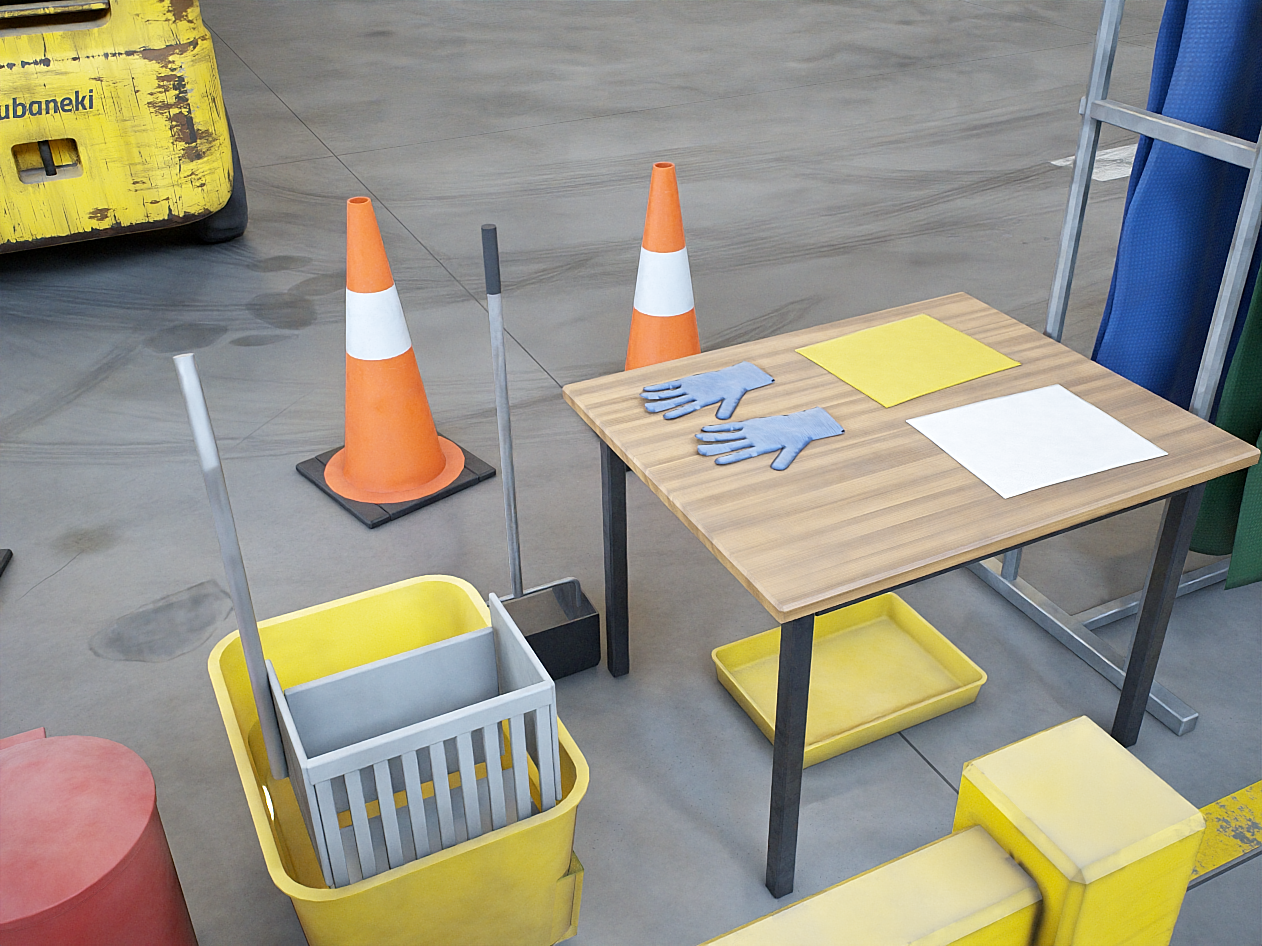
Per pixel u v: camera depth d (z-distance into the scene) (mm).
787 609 1553
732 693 2308
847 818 2060
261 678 1503
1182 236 2212
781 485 1798
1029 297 3902
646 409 2005
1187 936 1854
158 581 2668
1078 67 6438
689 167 5106
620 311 3861
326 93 6236
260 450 3148
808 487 1792
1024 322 3741
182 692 2358
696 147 5346
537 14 7866
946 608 2543
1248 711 2268
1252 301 2011
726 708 2295
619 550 2219
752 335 3694
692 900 1922
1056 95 5973
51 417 3318
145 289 4072
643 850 2008
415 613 2023
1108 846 669
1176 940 1848
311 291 4037
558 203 4746
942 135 5436
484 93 6191
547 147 5381
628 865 1983
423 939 1599
